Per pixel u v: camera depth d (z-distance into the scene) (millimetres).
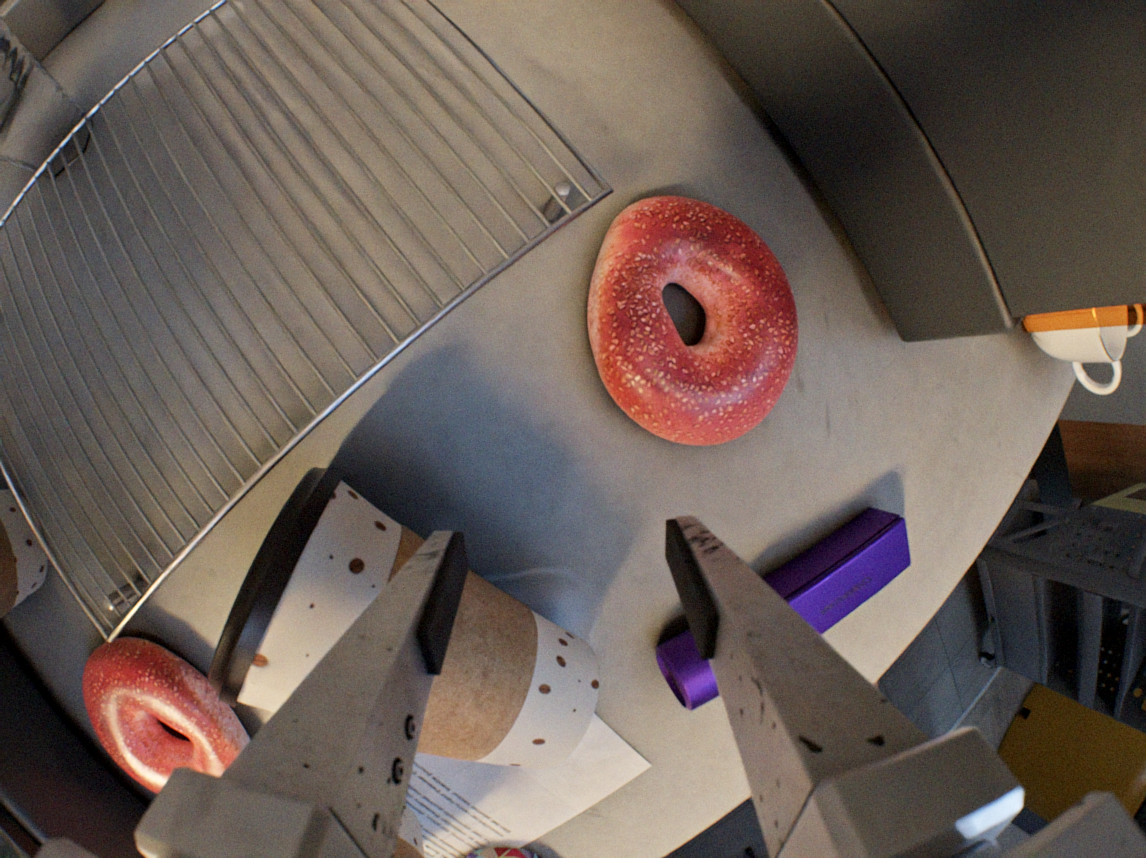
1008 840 843
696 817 215
